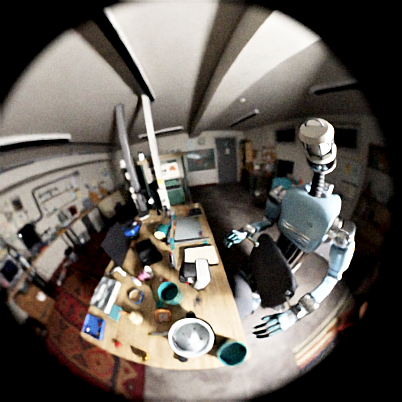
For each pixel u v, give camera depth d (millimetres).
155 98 917
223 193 3404
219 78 497
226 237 418
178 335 191
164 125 2138
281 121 1558
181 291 421
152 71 438
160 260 656
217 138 3652
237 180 4419
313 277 496
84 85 251
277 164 2103
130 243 814
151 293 430
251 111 1424
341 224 112
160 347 153
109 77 324
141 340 173
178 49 237
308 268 640
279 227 434
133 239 815
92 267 1192
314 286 396
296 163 1587
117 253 598
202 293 416
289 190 367
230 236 408
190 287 458
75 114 504
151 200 1112
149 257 594
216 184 4375
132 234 841
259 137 2654
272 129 2036
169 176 1353
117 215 3044
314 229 219
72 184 1786
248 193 3105
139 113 1215
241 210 2317
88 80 230
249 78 390
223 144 3761
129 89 592
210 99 851
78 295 629
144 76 452
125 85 510
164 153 3722
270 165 2331
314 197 239
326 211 174
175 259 647
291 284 201
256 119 1856
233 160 4064
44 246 612
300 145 1313
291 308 108
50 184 1088
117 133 1727
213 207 2671
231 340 143
